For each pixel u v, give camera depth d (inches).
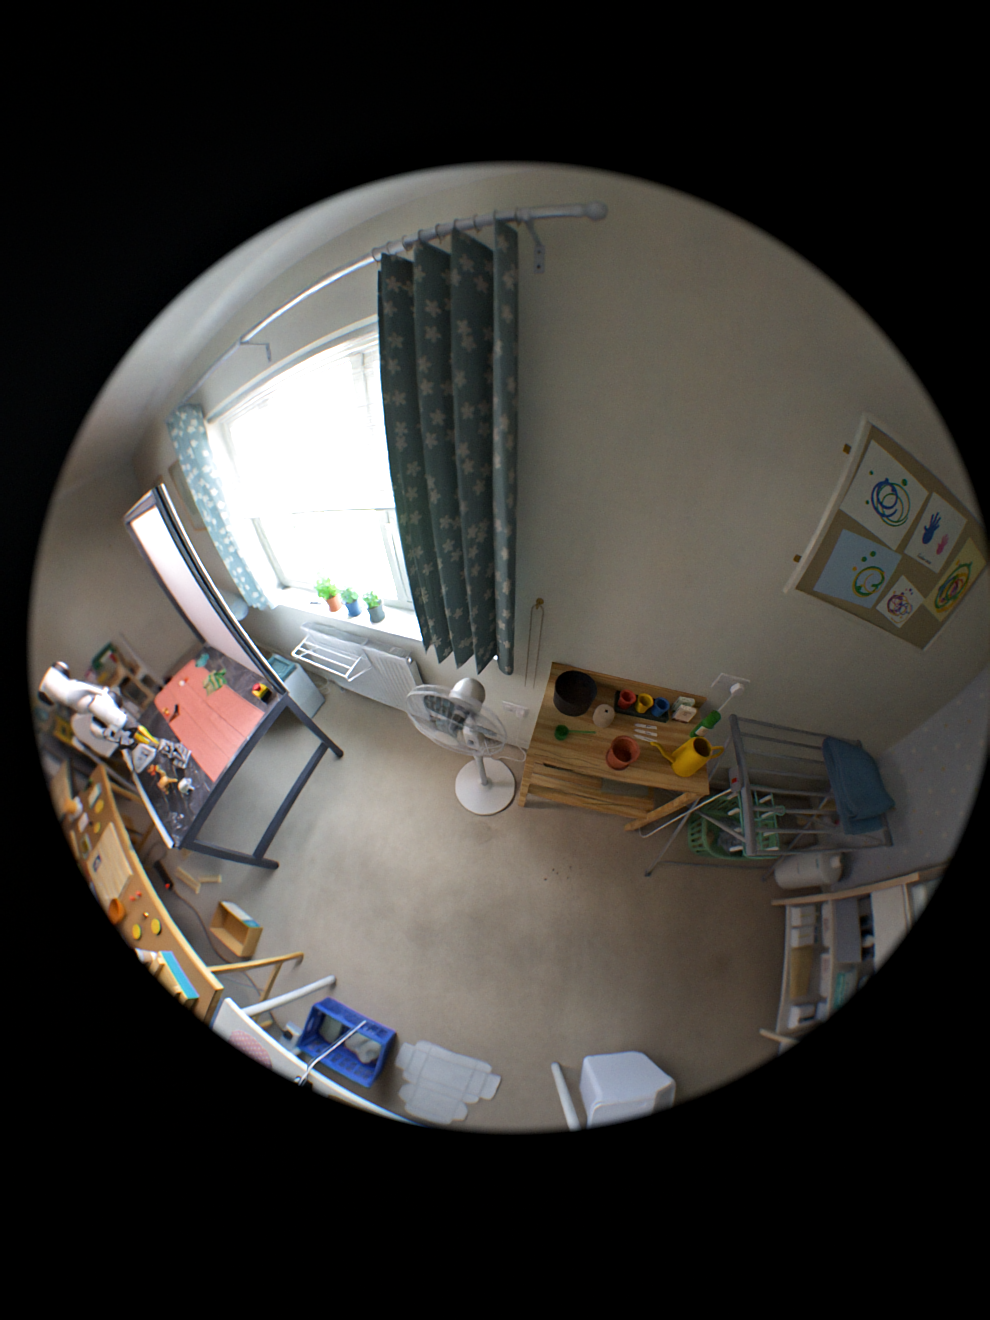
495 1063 17.68
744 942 29.85
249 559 45.12
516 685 52.05
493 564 33.34
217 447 33.18
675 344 13.23
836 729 33.23
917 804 17.62
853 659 24.26
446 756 67.00
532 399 20.47
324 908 36.98
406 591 51.98
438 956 33.93
